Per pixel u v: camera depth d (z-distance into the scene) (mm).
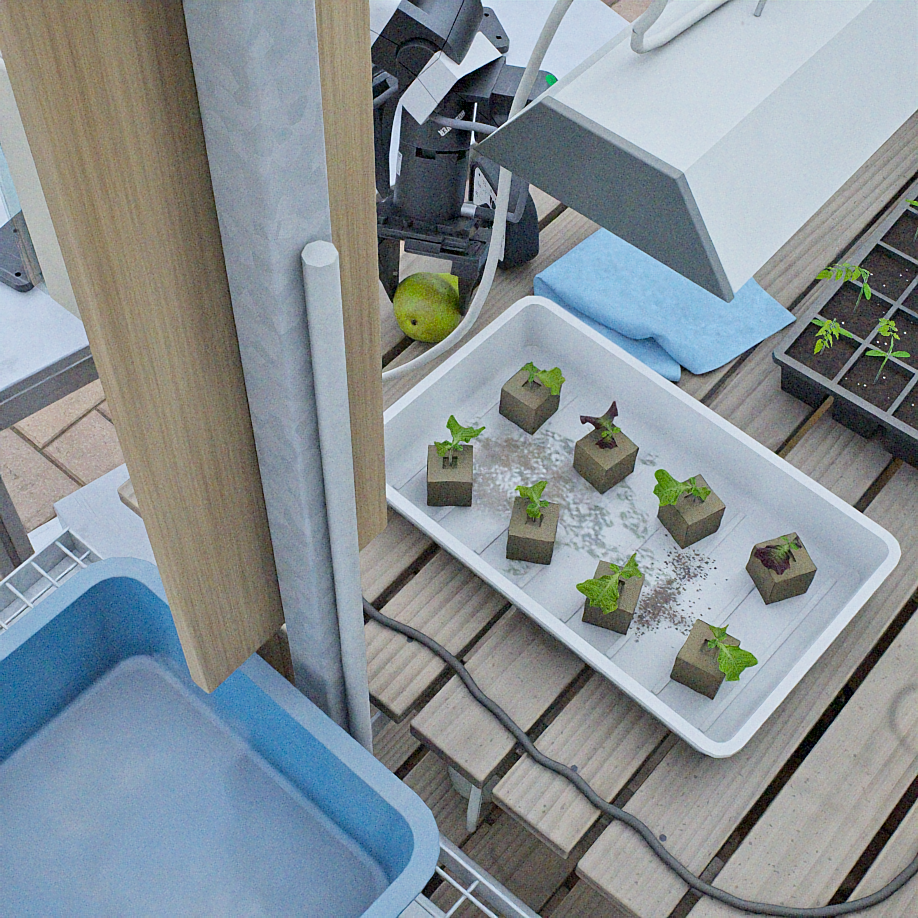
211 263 612
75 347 1221
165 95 527
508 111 1037
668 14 618
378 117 1141
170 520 710
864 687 1030
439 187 1080
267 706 910
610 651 1039
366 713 965
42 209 593
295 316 623
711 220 572
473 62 1013
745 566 1086
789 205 602
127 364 605
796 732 1008
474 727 1005
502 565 1081
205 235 597
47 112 484
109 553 1713
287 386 657
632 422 1164
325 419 678
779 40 609
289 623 891
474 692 1014
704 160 566
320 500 752
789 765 1845
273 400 678
